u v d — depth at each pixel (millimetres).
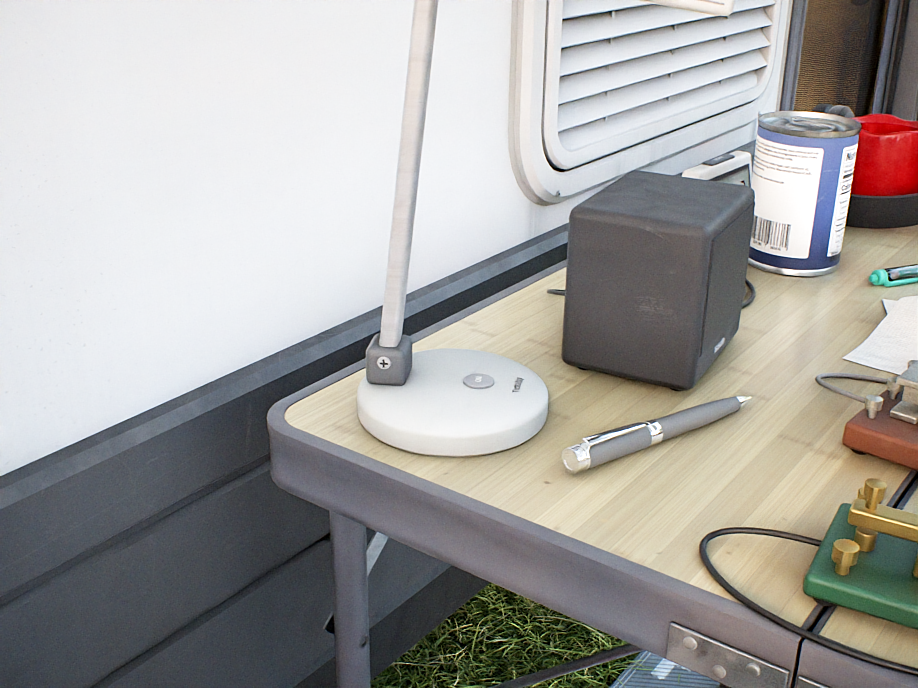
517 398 571
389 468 539
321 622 747
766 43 1153
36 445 542
